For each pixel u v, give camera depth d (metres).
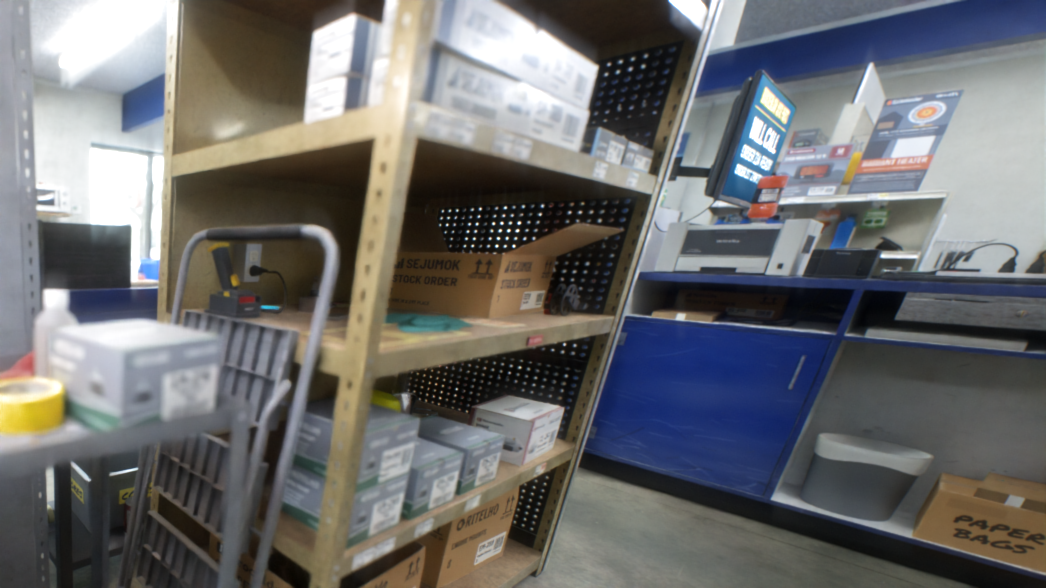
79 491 1.605
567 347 1.515
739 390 1.955
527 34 0.808
